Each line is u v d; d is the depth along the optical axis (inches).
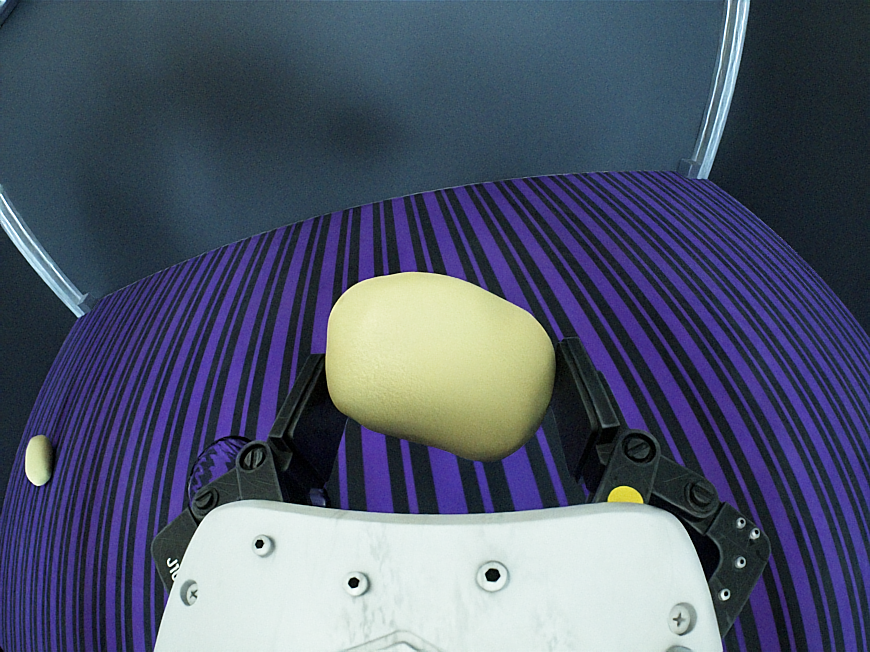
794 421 7.38
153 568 6.48
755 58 10.62
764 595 4.04
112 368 13.52
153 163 14.05
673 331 11.29
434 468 9.17
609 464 2.42
